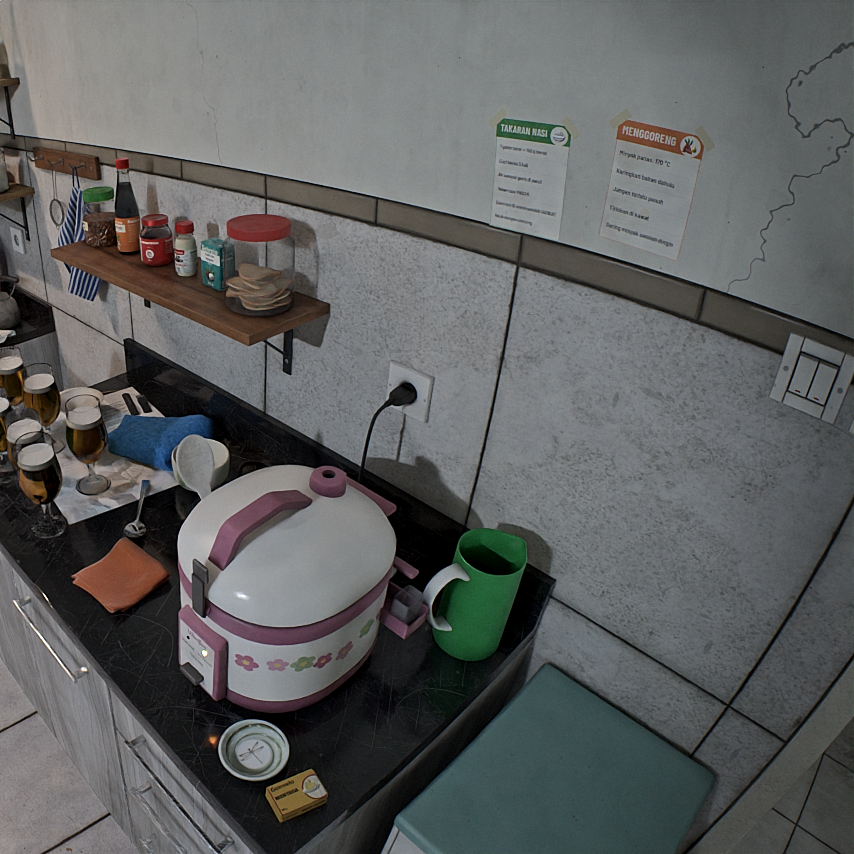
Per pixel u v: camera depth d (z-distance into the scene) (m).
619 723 0.838
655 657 0.803
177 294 1.268
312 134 1.065
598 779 0.772
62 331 2.199
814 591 0.580
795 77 0.464
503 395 0.926
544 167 0.754
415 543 1.154
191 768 0.861
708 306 0.630
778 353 0.572
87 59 1.531
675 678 0.778
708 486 0.685
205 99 1.250
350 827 0.832
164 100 1.354
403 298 1.030
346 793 0.796
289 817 0.772
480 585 0.874
